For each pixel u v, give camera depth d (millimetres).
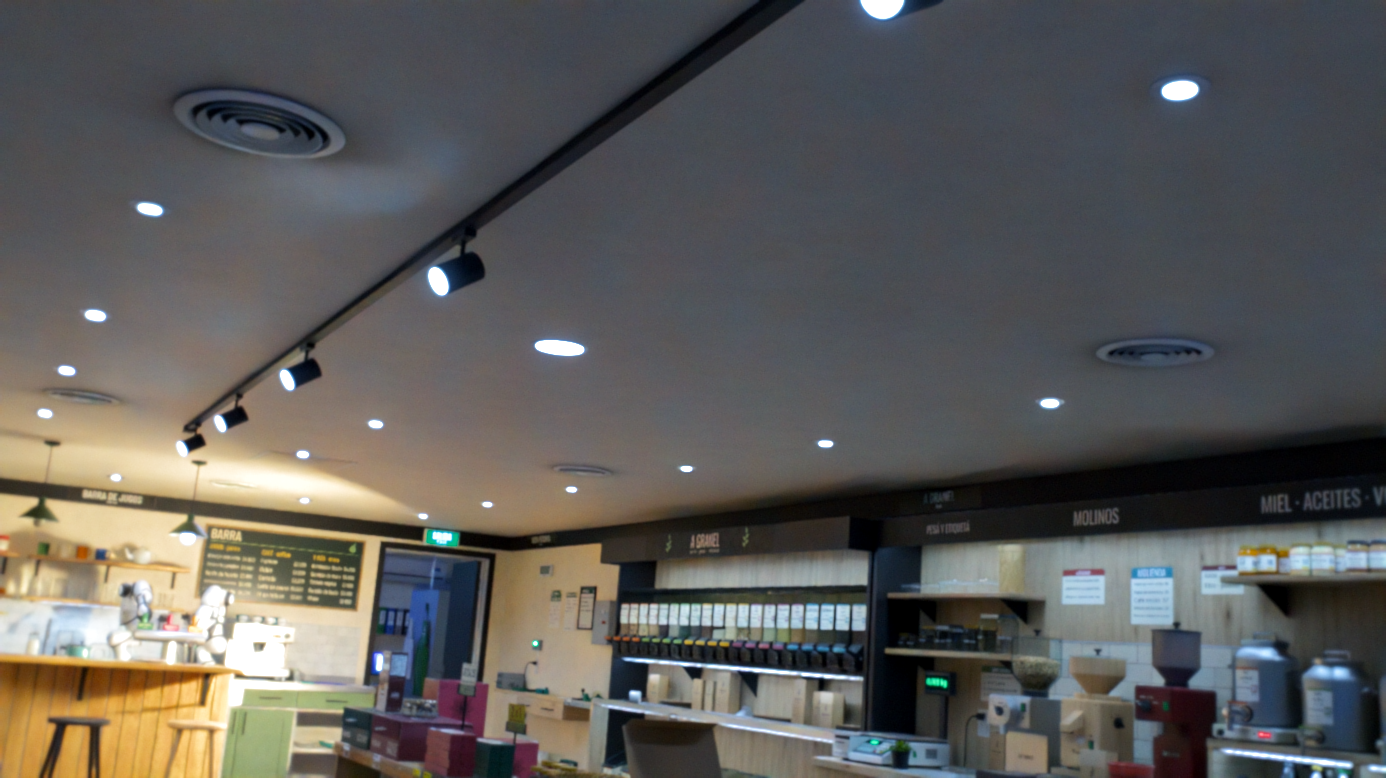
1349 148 2206
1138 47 1914
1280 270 2857
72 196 2971
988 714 5938
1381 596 4409
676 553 7894
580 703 9179
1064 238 2756
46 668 7551
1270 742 4381
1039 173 2415
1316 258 2763
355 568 10755
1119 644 5351
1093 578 5529
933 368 4010
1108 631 5416
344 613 10669
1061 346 3636
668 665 8620
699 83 2144
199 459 7640
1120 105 2109
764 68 2072
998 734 5756
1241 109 2091
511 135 2422
